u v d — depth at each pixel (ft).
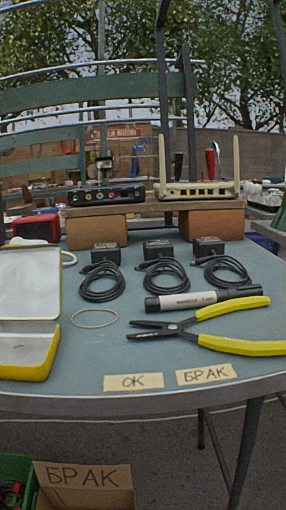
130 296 1.169
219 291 1.042
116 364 0.741
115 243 1.599
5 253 0.956
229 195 1.874
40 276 0.936
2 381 0.642
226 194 1.871
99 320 0.983
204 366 0.714
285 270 1.347
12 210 3.368
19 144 7.672
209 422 2.171
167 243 1.549
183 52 2.361
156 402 0.634
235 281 1.175
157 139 24.417
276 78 25.488
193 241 1.643
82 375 0.693
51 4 19.737
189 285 1.223
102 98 2.489
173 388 0.640
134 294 1.186
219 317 0.963
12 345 0.809
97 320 0.983
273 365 0.680
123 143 20.736
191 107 2.515
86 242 1.860
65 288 1.267
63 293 1.214
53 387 0.641
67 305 1.100
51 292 0.920
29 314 0.891
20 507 1.694
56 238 2.076
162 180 1.778
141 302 1.112
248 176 25.863
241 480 1.253
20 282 0.925
